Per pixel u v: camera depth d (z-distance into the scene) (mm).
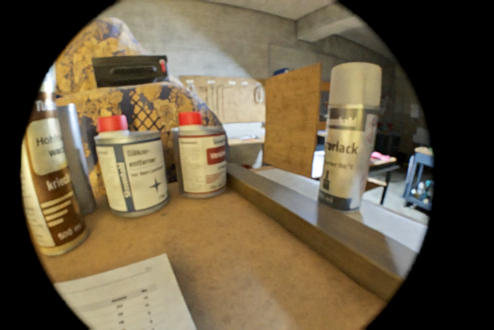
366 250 136
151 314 106
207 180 305
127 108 447
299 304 126
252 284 147
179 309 110
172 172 574
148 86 478
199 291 142
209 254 184
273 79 1226
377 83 189
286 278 151
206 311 125
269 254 181
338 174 234
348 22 2078
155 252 187
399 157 4482
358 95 196
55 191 165
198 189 307
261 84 2916
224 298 135
